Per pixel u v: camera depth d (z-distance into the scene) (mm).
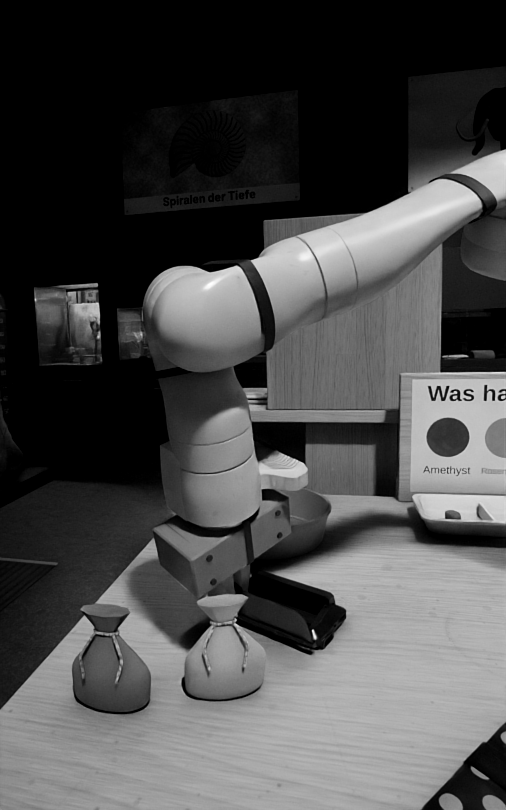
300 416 936
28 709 387
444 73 3004
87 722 373
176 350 322
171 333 316
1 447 3126
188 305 312
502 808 278
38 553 2322
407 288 866
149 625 502
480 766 307
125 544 2408
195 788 314
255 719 372
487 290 3127
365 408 909
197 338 316
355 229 362
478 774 302
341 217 874
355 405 912
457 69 2993
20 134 3638
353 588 565
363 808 297
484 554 637
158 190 3472
